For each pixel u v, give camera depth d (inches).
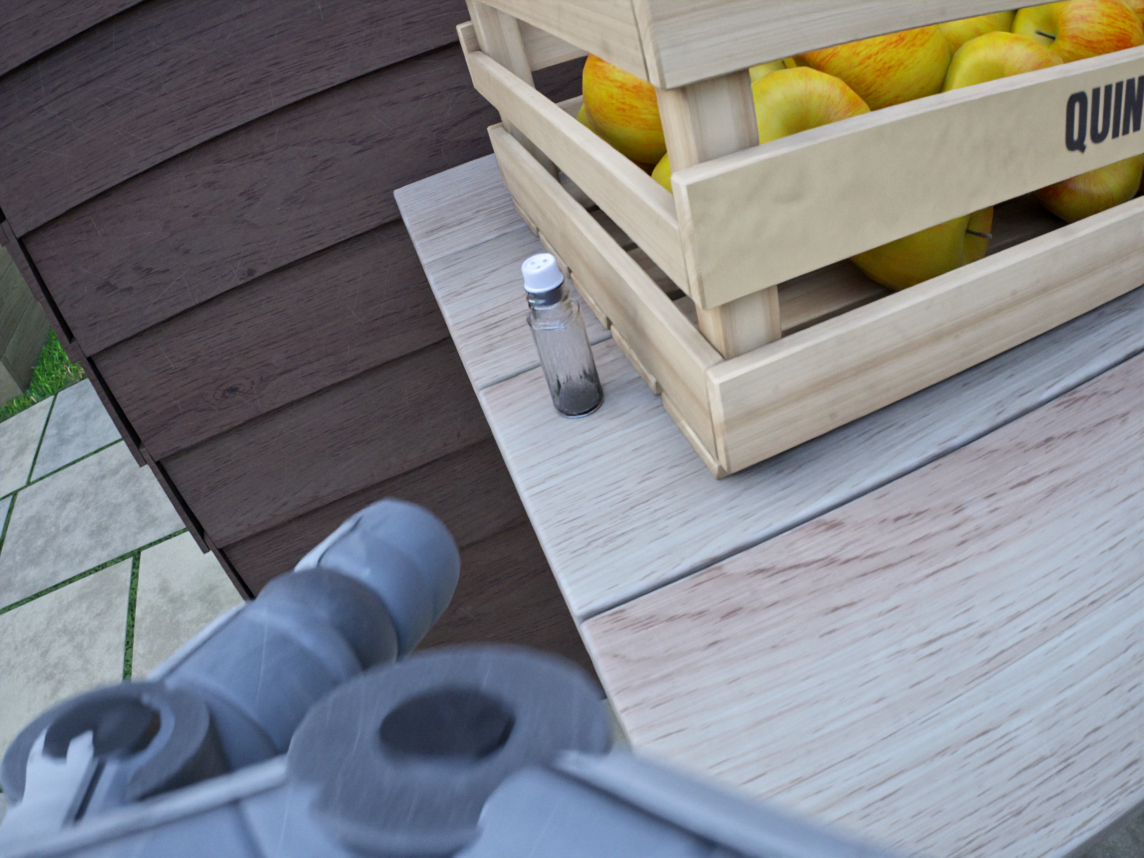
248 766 2.55
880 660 9.44
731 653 10.09
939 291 10.81
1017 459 11.10
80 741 2.23
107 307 24.46
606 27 8.66
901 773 8.30
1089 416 11.28
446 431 31.77
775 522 11.47
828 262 9.90
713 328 10.80
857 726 8.89
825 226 9.56
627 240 17.72
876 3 7.95
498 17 17.30
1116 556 9.40
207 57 21.20
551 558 12.04
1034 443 11.22
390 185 25.42
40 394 94.01
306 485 31.17
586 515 12.47
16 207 21.41
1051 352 12.52
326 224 25.46
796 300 14.64
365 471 31.64
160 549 65.08
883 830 7.87
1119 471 10.36
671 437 13.29
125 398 26.64
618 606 11.29
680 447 13.06
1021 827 7.36
